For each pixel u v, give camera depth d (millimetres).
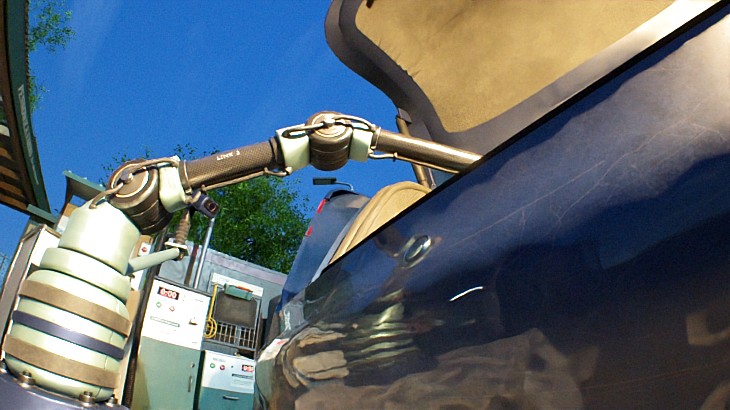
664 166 72
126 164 348
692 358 55
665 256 66
